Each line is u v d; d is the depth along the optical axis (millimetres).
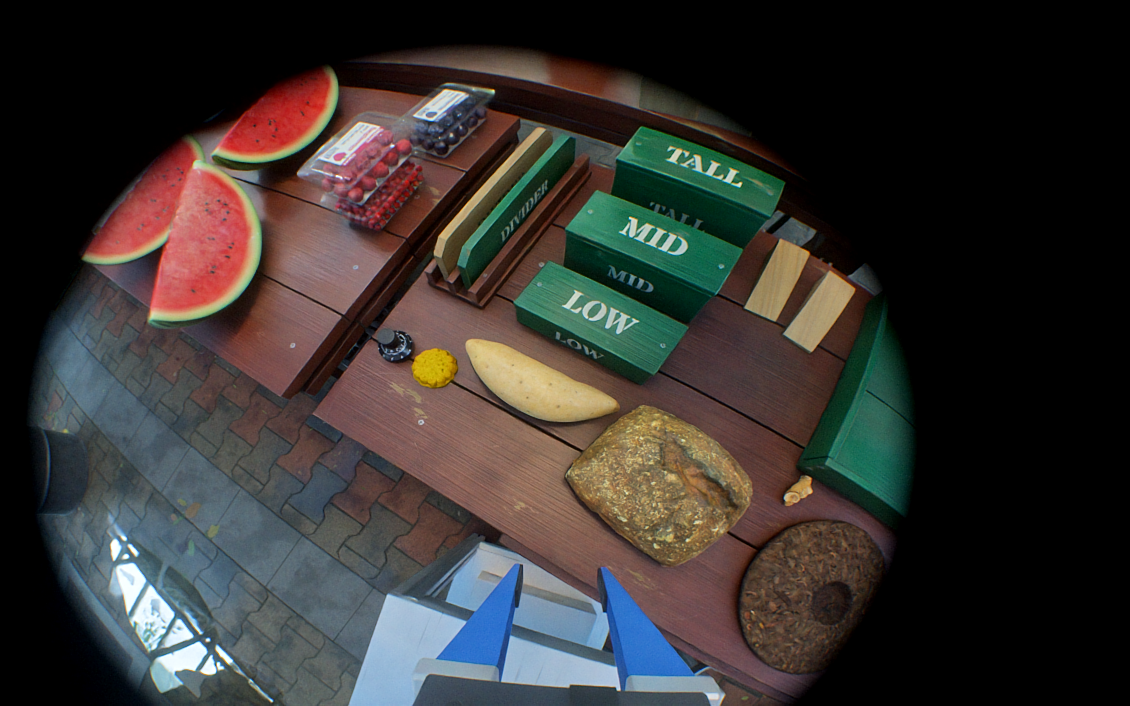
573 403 399
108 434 1571
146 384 1573
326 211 516
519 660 461
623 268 417
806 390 409
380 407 492
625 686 124
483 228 416
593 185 499
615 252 397
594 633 985
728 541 398
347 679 1213
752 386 421
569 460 441
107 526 1489
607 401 417
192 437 1477
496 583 964
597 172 502
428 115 455
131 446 1532
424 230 502
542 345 470
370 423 490
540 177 432
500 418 463
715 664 398
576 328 416
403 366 496
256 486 1388
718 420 421
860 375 358
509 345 477
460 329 492
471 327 490
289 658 1257
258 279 515
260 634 1289
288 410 1420
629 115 418
